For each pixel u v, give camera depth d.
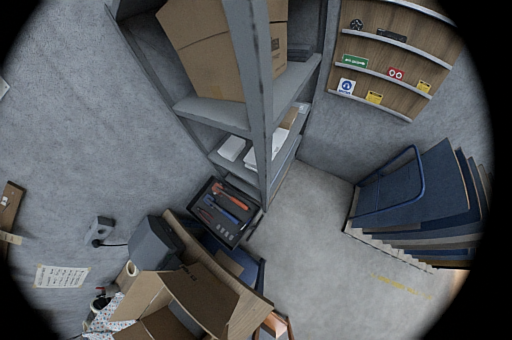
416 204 0.339
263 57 0.116
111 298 0.332
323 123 0.904
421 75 0.200
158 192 0.559
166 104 0.411
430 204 0.244
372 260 0.672
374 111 0.543
